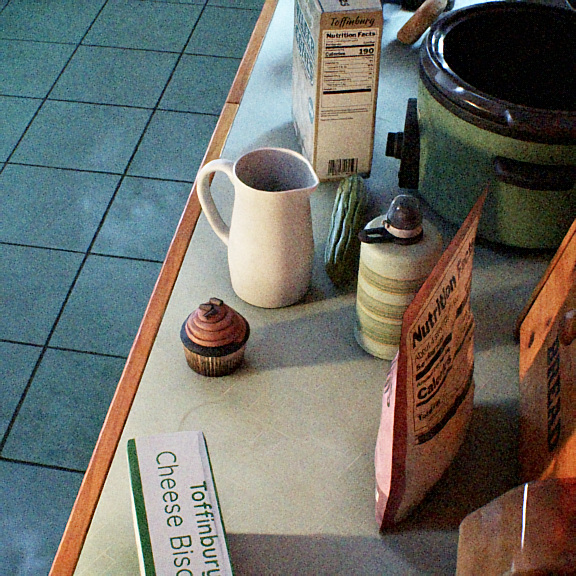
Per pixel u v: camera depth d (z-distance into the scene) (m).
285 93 1.471
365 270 1.058
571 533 0.799
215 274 1.197
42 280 2.572
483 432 1.039
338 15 1.188
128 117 3.089
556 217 1.176
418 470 0.919
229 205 1.287
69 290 2.550
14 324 2.460
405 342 0.817
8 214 2.754
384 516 0.939
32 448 2.196
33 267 2.606
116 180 2.868
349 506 0.972
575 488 0.826
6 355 2.388
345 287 1.187
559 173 1.121
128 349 2.413
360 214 1.225
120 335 2.444
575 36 1.274
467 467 1.007
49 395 2.305
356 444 1.025
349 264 1.177
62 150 2.965
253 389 1.074
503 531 0.953
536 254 1.236
